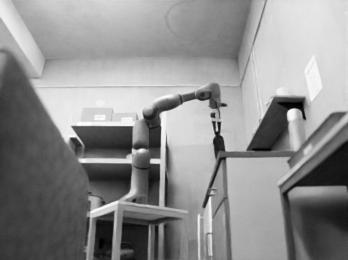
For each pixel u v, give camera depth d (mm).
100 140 3114
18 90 454
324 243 1125
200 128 3381
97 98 3571
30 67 3536
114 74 3718
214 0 3004
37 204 536
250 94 3119
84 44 3602
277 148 2231
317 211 1180
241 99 3537
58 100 3568
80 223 876
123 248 2433
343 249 1112
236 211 1189
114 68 3758
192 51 3717
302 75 1753
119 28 3367
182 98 2254
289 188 1081
